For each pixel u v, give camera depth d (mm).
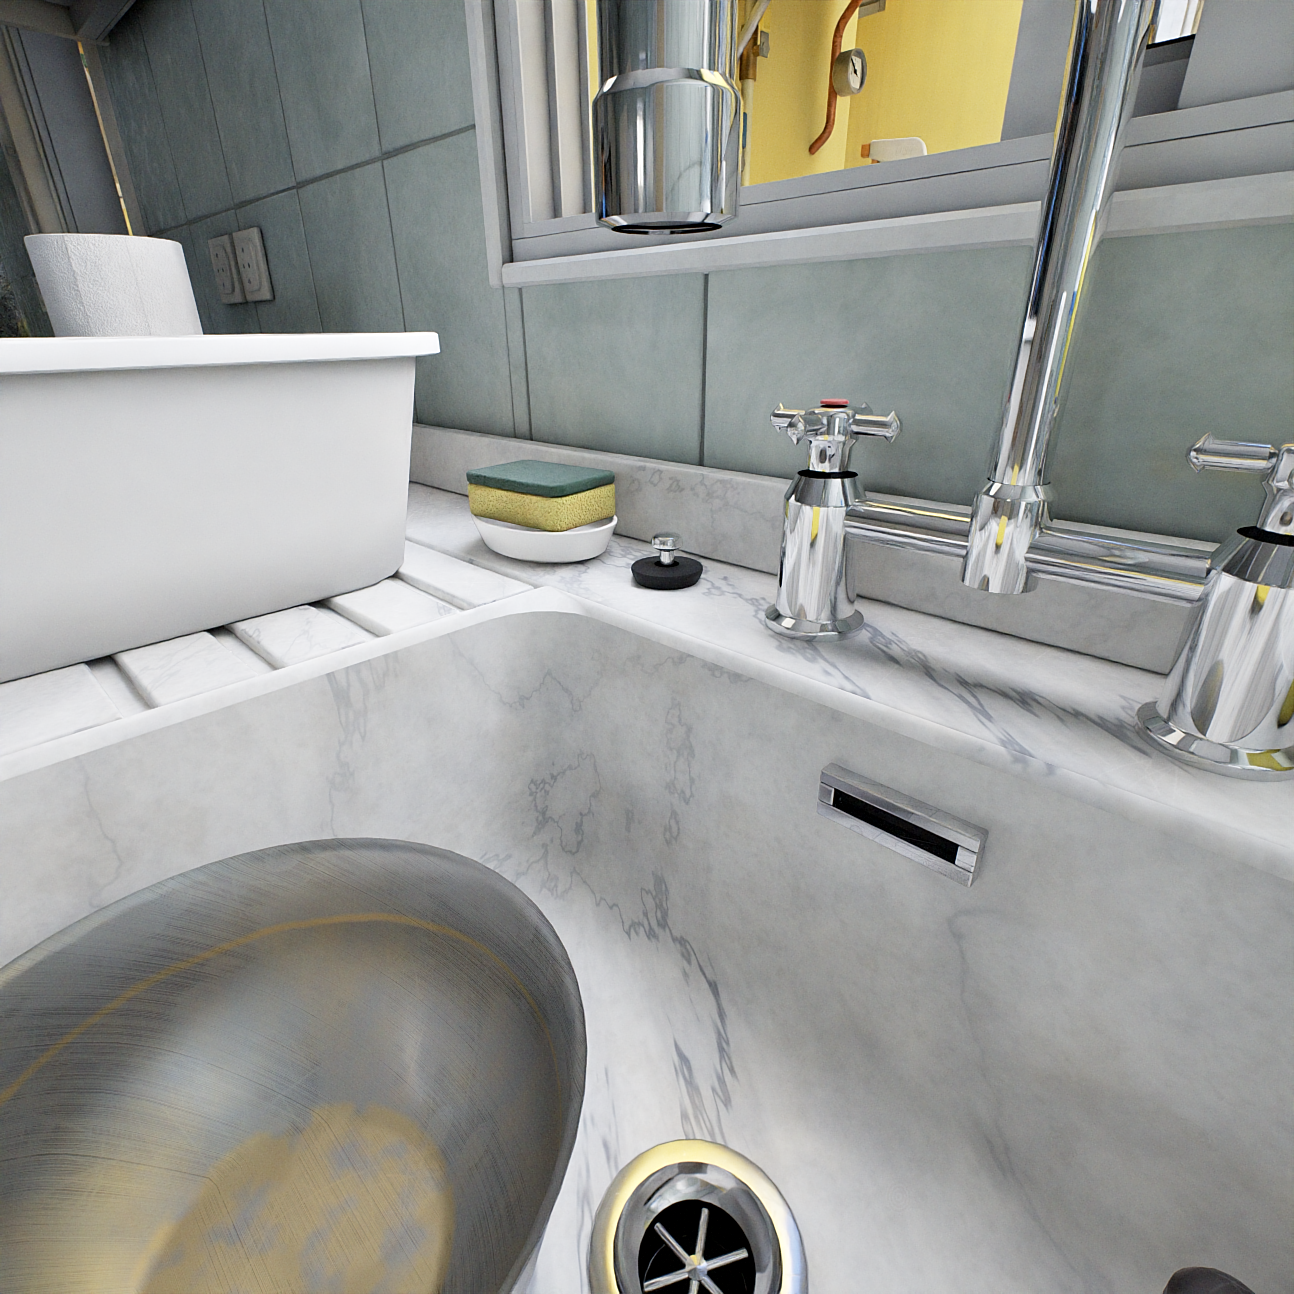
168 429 346
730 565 493
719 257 450
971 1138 317
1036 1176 302
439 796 435
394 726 401
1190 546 312
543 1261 286
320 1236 292
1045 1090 299
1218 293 295
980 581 309
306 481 403
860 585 428
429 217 650
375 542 452
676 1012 387
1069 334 267
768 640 375
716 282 460
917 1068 337
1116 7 227
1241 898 232
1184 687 267
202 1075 326
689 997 394
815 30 1029
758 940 397
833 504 348
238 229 946
